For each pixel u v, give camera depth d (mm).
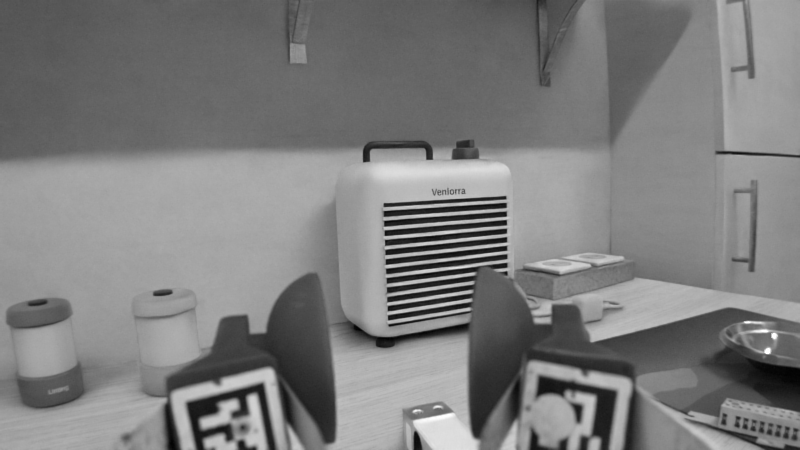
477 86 852
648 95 964
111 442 389
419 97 792
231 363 85
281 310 111
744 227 916
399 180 602
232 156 647
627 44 988
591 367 83
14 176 511
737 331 512
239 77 643
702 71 862
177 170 611
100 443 386
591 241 1041
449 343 633
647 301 775
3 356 513
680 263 940
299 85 687
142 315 475
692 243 916
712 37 837
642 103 978
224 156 641
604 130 1042
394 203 599
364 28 733
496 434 82
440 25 803
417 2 777
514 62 893
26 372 441
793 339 487
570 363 85
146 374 483
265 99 664
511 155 903
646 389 457
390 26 755
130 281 590
